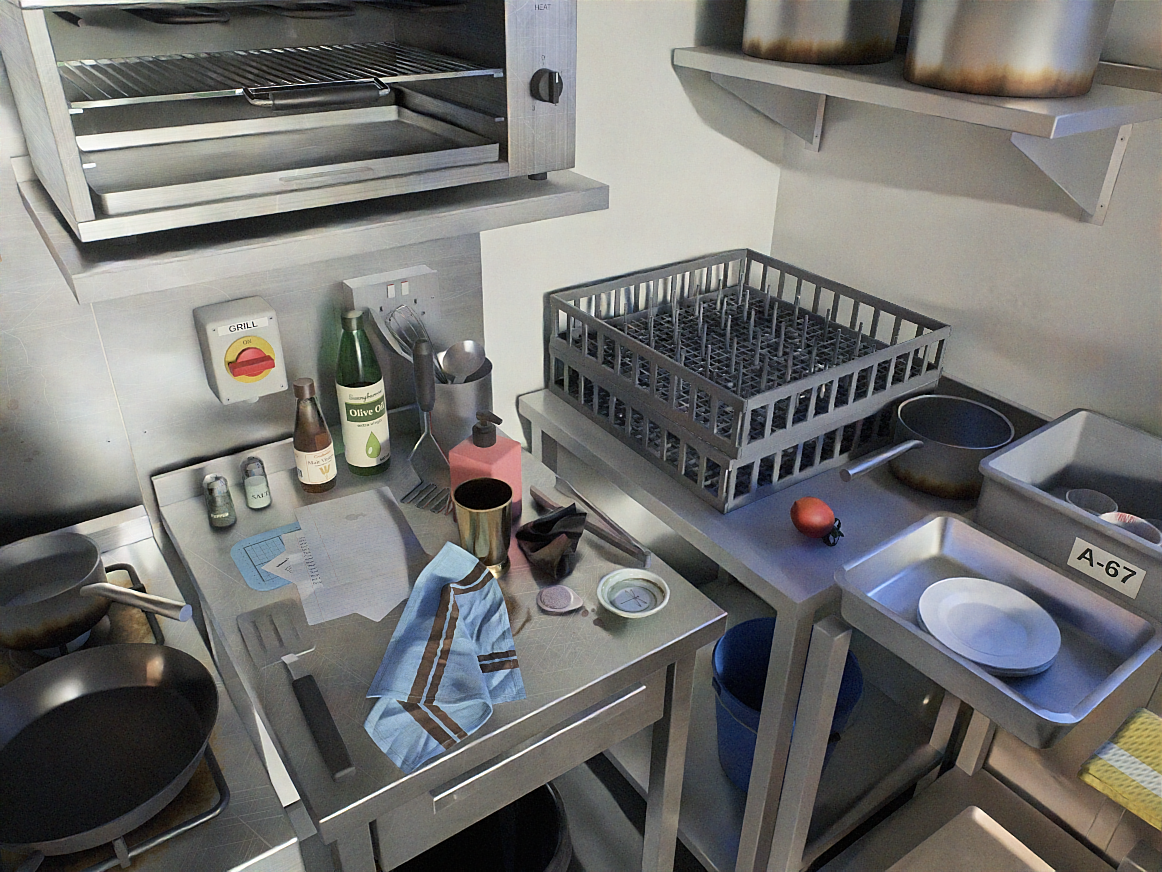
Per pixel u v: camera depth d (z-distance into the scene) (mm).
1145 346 1378
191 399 1351
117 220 871
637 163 1658
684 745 1325
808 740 1300
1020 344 1547
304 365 1436
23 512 1277
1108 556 1152
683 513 1383
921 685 1957
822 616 2161
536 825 1573
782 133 1843
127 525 1309
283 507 1376
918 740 1892
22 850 811
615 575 1219
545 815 1549
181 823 902
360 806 926
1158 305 1346
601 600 1168
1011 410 1572
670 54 1599
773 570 1265
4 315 1160
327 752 952
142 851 879
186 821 904
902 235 1682
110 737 957
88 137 1085
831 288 1724
